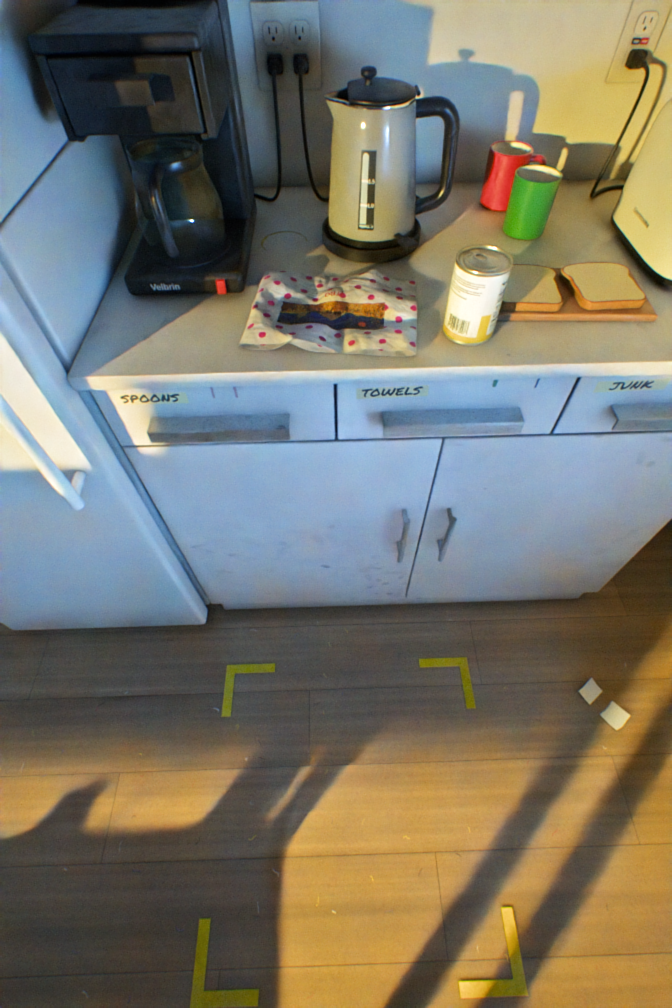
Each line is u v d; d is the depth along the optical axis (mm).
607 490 952
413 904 1027
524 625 1385
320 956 980
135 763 1188
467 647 1349
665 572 1479
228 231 831
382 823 1111
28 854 1084
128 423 764
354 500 954
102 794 1150
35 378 632
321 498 946
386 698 1272
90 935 1003
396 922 1010
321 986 955
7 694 1287
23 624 1307
